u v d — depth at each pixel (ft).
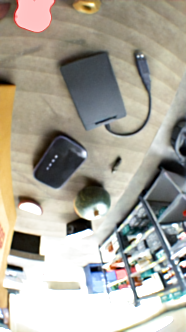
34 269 1.424
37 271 1.496
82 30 0.381
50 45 0.404
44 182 0.741
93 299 8.008
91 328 5.290
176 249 3.176
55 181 0.746
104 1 0.283
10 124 0.560
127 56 0.473
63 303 6.955
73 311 6.502
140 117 0.656
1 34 0.303
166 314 6.118
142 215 5.235
